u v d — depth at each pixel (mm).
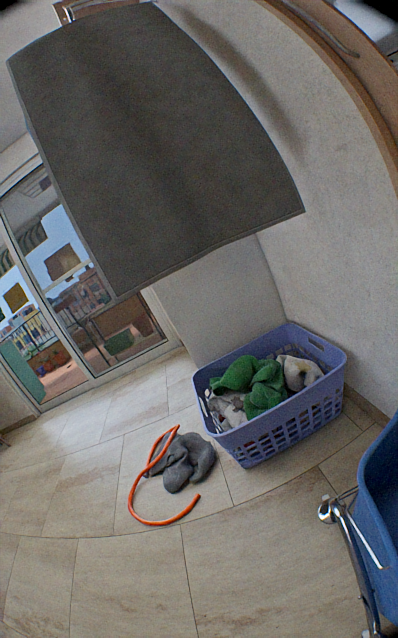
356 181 266
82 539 540
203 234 386
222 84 250
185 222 357
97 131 266
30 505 766
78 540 538
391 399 415
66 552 479
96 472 900
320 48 93
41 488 886
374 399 498
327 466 497
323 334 682
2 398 1734
